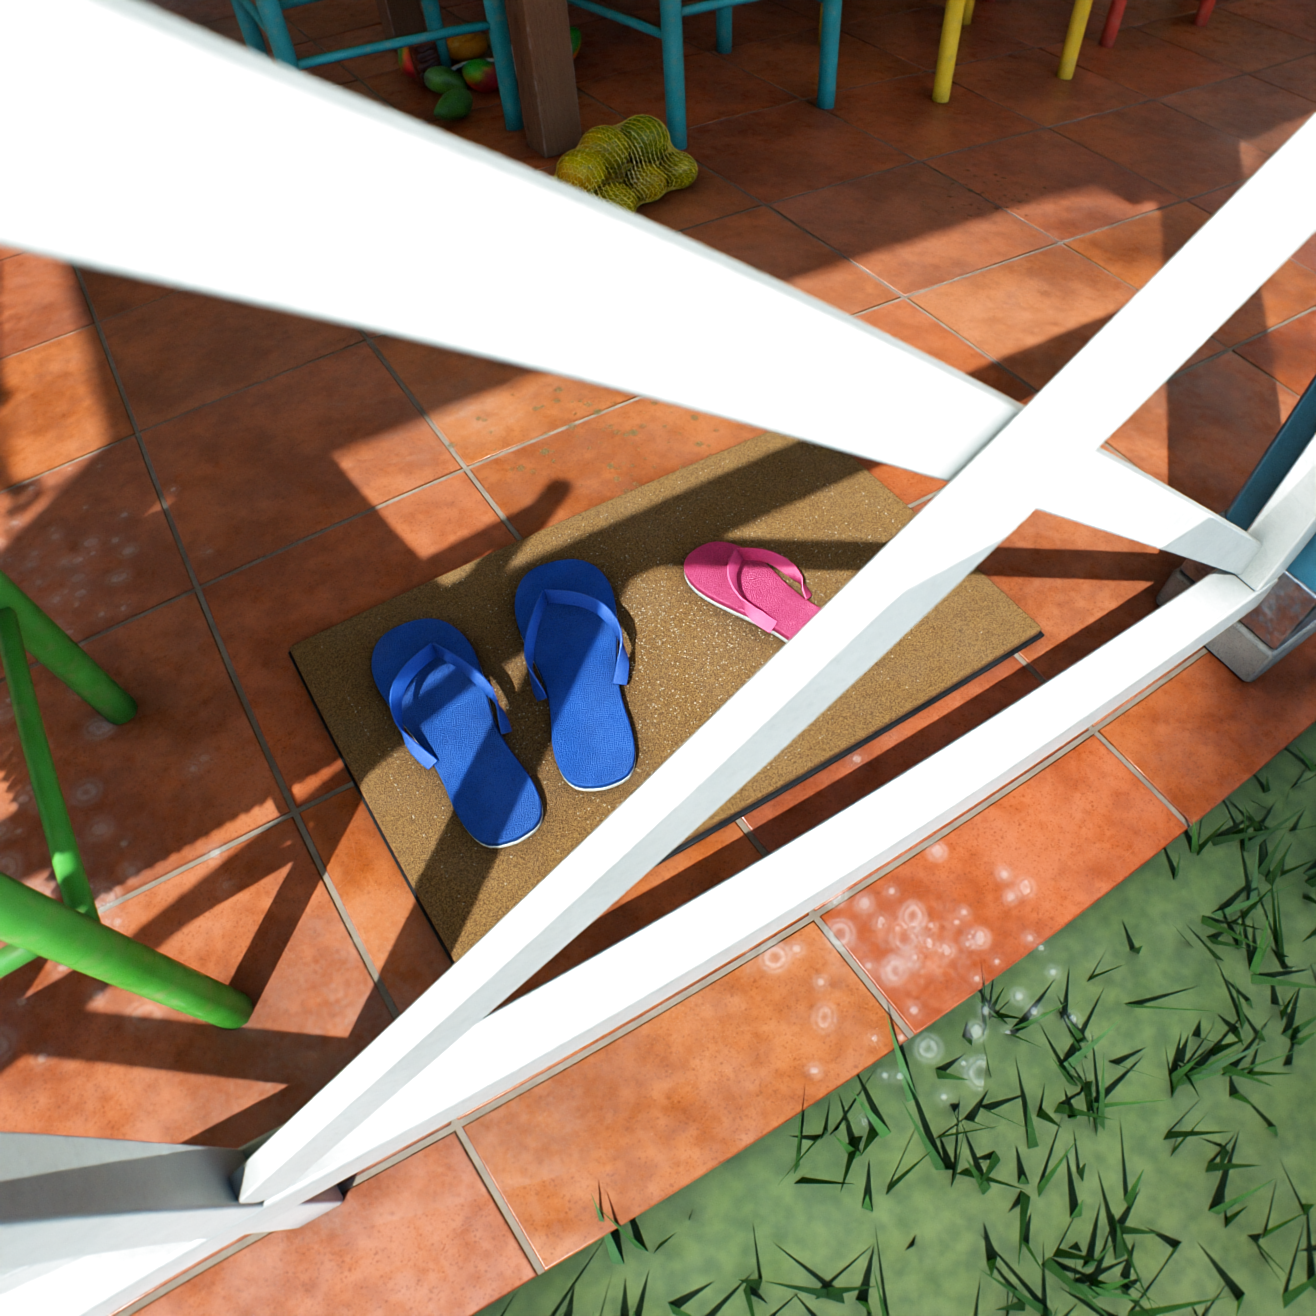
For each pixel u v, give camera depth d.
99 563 0.977
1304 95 1.724
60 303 1.294
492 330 0.167
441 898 0.739
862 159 1.494
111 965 0.528
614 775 0.789
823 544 0.955
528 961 0.401
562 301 0.171
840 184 1.438
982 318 1.216
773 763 0.810
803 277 1.271
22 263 1.369
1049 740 0.684
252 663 0.895
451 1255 0.594
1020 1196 0.626
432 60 1.671
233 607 0.937
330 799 0.808
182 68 0.106
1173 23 1.957
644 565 0.941
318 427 1.099
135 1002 0.697
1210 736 0.835
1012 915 0.740
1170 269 0.278
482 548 0.978
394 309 0.152
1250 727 0.840
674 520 0.977
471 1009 0.412
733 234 1.342
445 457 1.061
